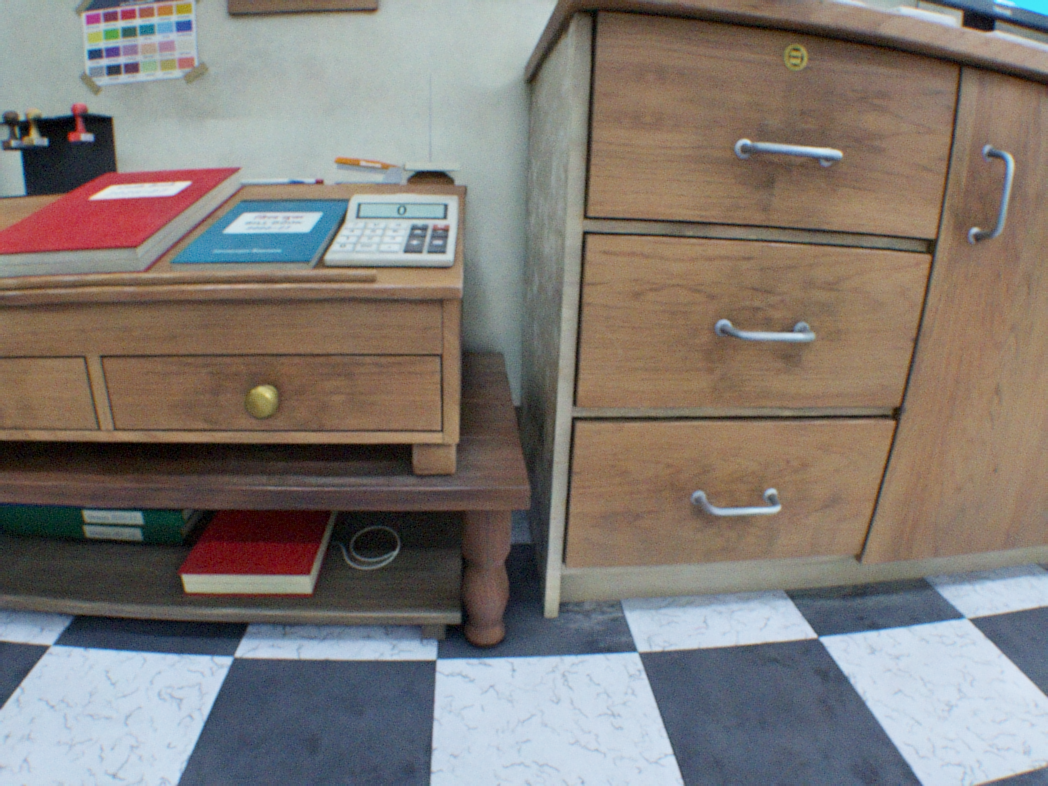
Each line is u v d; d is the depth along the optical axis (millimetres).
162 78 919
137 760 535
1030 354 683
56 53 887
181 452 677
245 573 711
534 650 725
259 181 843
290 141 976
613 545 732
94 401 580
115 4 869
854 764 553
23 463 628
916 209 613
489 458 690
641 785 545
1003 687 631
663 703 645
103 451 670
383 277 556
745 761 567
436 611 716
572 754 581
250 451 687
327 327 569
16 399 569
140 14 880
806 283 635
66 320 546
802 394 680
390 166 909
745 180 594
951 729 582
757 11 509
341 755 569
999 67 550
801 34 555
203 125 954
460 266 586
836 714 618
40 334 549
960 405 700
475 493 625
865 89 567
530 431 969
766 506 729
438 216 664
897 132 584
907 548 771
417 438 614
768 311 643
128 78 913
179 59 912
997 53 528
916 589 828
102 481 601
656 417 1125
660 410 692
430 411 605
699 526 732
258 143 973
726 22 544
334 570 785
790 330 652
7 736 534
